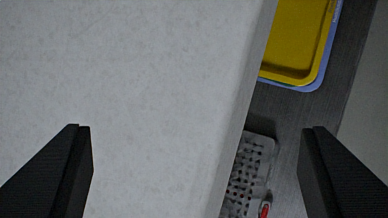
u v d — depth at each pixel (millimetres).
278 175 864
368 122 1066
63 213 87
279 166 862
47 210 87
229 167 256
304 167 106
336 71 825
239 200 849
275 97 859
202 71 235
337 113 828
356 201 89
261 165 834
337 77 825
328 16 761
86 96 255
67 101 259
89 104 255
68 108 259
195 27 235
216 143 236
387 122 1054
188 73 237
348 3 815
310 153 102
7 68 270
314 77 772
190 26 236
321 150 102
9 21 268
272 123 863
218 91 233
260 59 250
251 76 245
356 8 811
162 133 243
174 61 239
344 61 821
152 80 243
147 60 243
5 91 271
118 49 248
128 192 250
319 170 97
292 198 858
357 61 815
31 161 98
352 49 816
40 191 91
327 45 807
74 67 256
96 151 255
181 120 239
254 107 872
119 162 251
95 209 256
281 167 861
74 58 256
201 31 234
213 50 233
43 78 263
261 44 244
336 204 90
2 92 271
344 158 100
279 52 805
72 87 257
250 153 839
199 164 237
